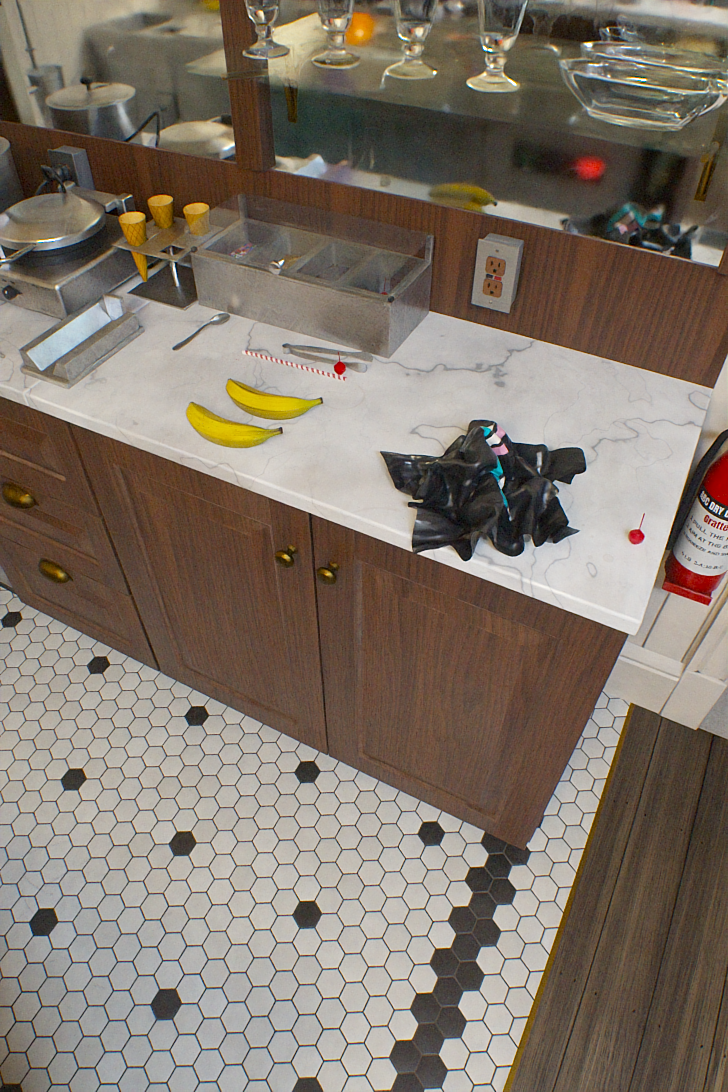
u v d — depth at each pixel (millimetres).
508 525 960
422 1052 1331
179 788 1685
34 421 1254
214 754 1744
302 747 1757
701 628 1585
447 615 1070
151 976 1416
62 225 1283
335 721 1488
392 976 1420
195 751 1748
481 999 1392
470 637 1080
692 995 1390
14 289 1313
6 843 1591
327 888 1535
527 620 991
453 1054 1328
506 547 941
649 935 1467
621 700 1842
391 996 1396
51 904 1506
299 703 1512
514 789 1328
